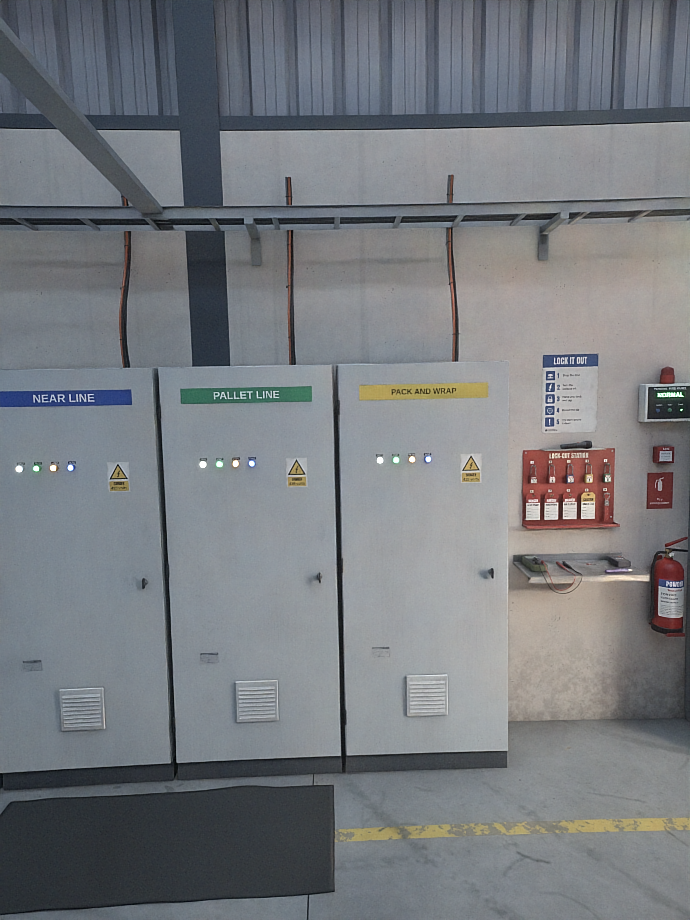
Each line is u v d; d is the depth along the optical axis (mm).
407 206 2794
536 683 3318
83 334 3065
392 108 3190
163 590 2766
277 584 2772
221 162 3001
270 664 2809
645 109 3034
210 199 3014
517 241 3079
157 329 3072
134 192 2491
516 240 3078
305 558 2764
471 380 2704
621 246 3096
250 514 2736
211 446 2700
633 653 3316
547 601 3274
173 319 3069
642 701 3344
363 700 2839
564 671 3315
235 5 3126
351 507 2746
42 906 2200
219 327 3077
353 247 3059
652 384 3106
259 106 3170
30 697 2792
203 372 2667
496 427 2728
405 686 2838
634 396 3175
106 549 2734
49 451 2683
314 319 3089
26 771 2826
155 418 2701
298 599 2782
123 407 2672
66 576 2741
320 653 2811
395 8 3144
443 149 3025
